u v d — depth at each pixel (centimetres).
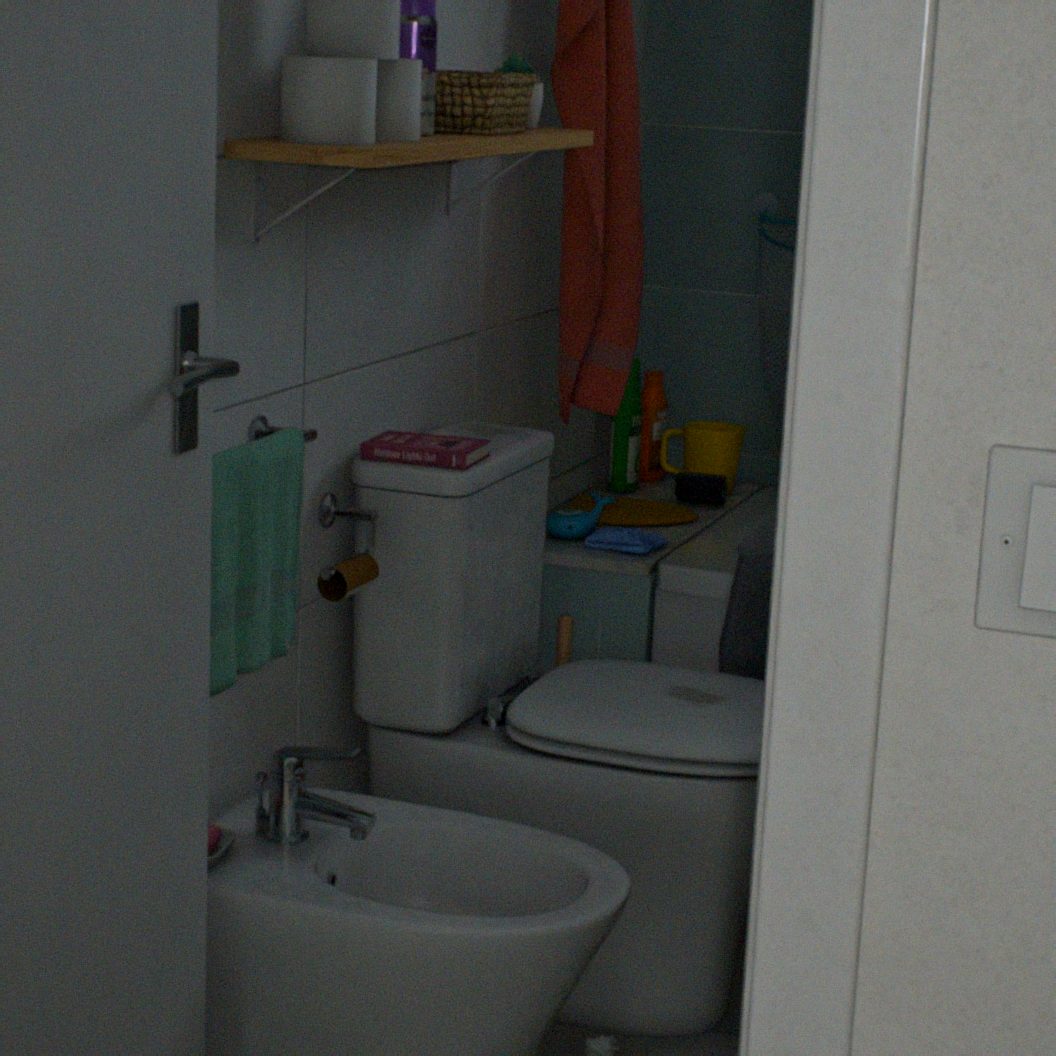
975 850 102.9
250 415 267.5
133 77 201.4
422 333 315.4
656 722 292.2
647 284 408.1
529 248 353.4
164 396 214.1
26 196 186.7
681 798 286.6
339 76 249.8
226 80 251.7
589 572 345.4
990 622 99.6
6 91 182.0
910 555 101.2
